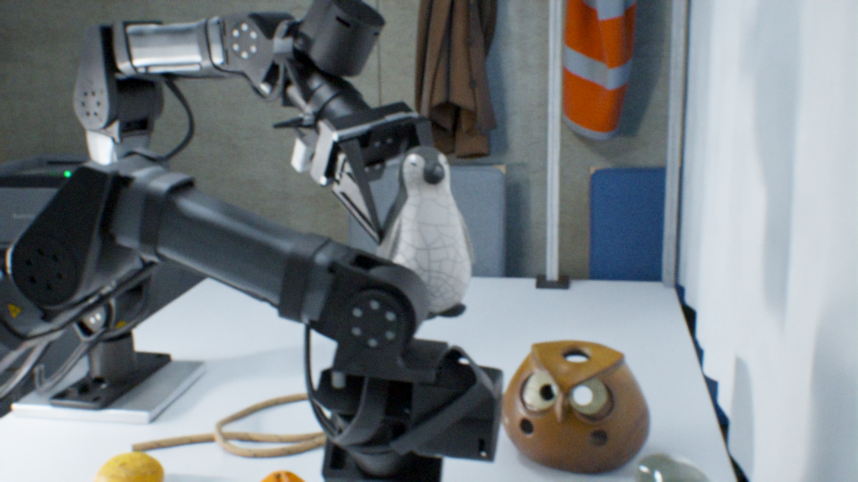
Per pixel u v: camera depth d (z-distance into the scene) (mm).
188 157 2658
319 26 917
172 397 1212
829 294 654
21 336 737
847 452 645
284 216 2652
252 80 963
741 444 1010
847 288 636
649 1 2368
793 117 846
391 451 722
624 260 2366
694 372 1285
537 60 2445
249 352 1396
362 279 667
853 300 630
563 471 1011
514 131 2496
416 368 669
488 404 672
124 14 2593
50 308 722
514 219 2550
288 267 672
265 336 1467
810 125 745
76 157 2518
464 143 2436
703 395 1207
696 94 1514
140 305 1207
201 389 1257
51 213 685
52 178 2185
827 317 658
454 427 678
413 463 771
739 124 1077
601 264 2373
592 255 2377
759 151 943
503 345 1407
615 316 1534
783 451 812
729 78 1172
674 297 1632
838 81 632
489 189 2410
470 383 687
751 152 969
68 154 2562
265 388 1257
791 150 852
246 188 2651
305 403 1205
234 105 2602
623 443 975
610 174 2352
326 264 672
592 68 2332
